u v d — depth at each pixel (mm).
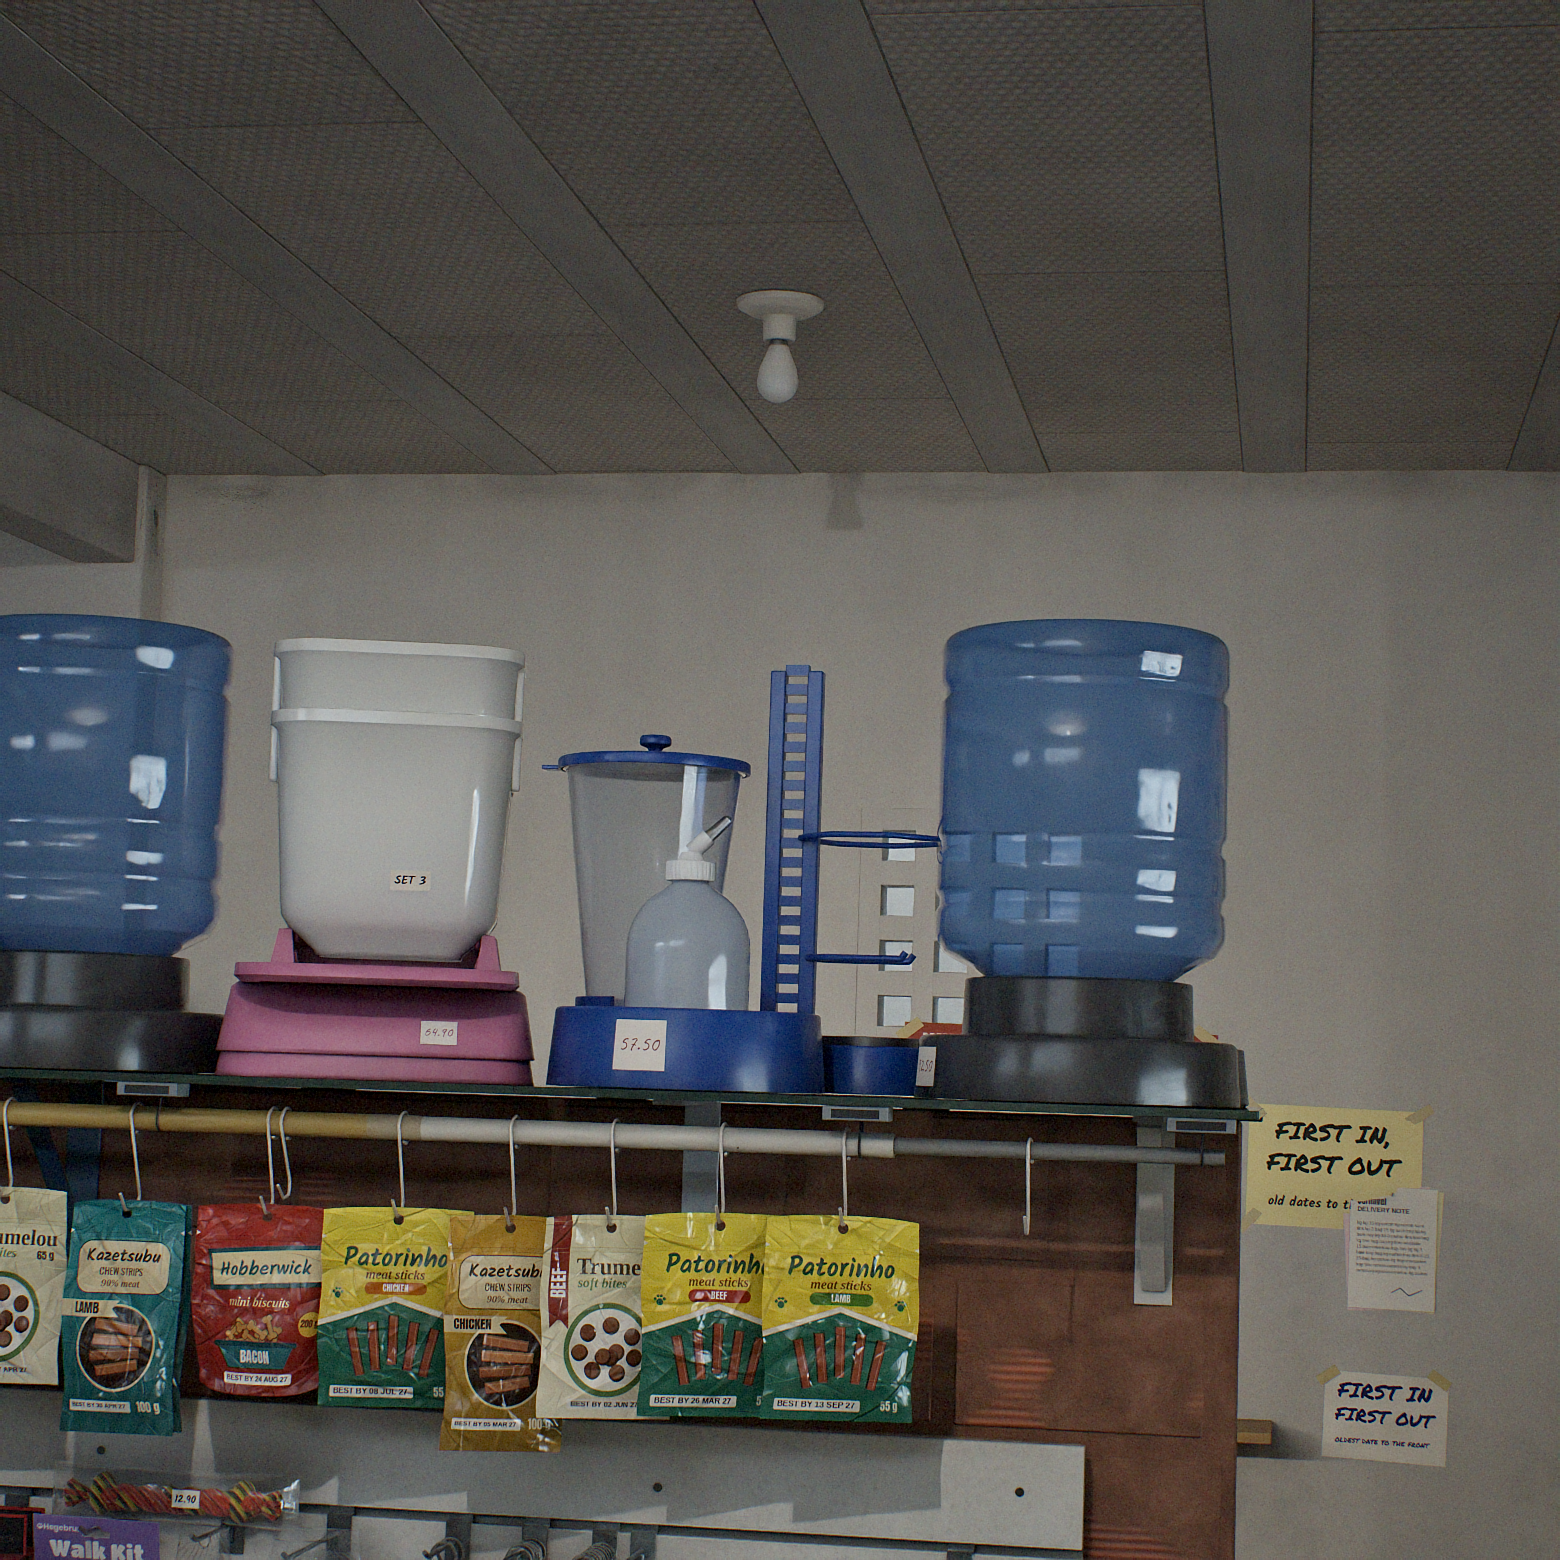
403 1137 2739
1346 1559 5065
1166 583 5287
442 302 4285
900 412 4903
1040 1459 2774
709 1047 2686
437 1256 2738
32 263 4144
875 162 3550
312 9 3101
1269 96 3268
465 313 4344
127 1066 2802
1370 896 5170
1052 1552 2777
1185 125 3385
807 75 3248
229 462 5499
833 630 5384
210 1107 2992
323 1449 2895
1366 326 4253
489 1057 2758
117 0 3092
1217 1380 2796
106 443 5362
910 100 3329
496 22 3122
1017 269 4012
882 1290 2658
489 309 4316
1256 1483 5103
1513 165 3493
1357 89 3244
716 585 5430
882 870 5329
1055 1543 2764
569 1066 2733
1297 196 3632
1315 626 5233
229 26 3160
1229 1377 2794
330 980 2694
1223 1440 2789
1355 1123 5133
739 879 5368
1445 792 5165
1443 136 3395
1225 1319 2800
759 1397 2677
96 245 4040
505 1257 2716
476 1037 2761
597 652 5457
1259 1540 5093
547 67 3258
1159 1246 2765
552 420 5050
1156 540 5298
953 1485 2786
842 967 5319
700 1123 2899
